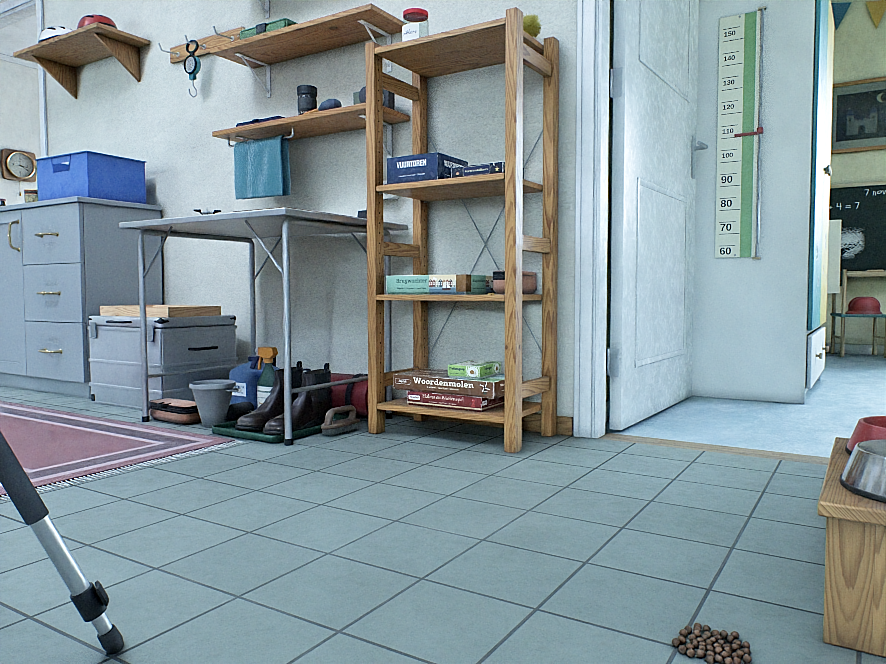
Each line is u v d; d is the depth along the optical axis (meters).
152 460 1.847
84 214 2.892
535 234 2.213
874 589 0.859
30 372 3.139
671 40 2.548
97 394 2.808
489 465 1.805
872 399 2.886
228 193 2.972
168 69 3.147
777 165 2.774
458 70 2.295
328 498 1.520
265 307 2.884
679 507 1.453
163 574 1.113
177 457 1.896
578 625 0.942
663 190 2.503
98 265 2.951
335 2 2.608
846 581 0.875
